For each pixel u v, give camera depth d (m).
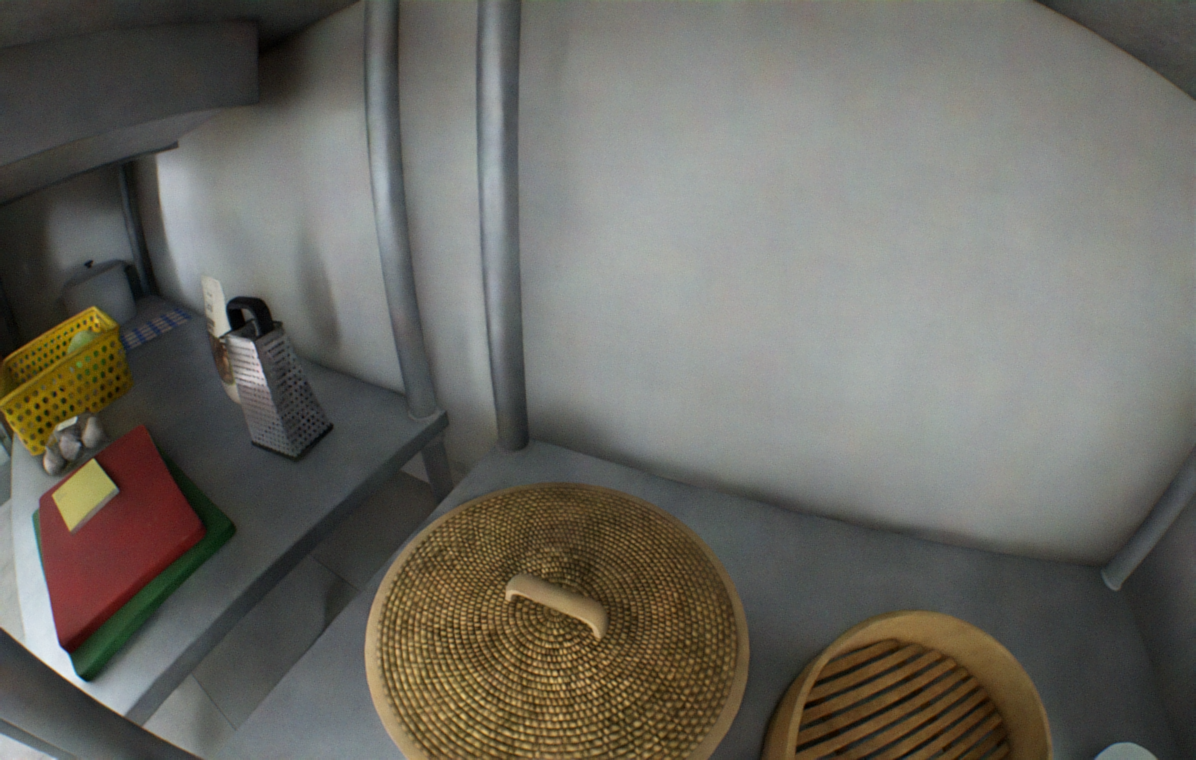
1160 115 0.111
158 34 0.205
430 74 0.397
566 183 0.411
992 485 0.369
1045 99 0.188
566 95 0.364
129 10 0.139
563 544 0.285
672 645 0.221
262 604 0.487
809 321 0.384
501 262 0.394
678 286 0.421
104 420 0.463
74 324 0.558
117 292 0.810
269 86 0.484
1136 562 0.224
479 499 0.326
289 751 0.185
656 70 0.325
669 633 0.228
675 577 0.266
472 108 0.403
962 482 0.385
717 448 0.497
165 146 0.470
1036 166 0.222
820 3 0.242
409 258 0.463
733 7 0.272
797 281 0.372
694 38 0.298
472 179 0.447
